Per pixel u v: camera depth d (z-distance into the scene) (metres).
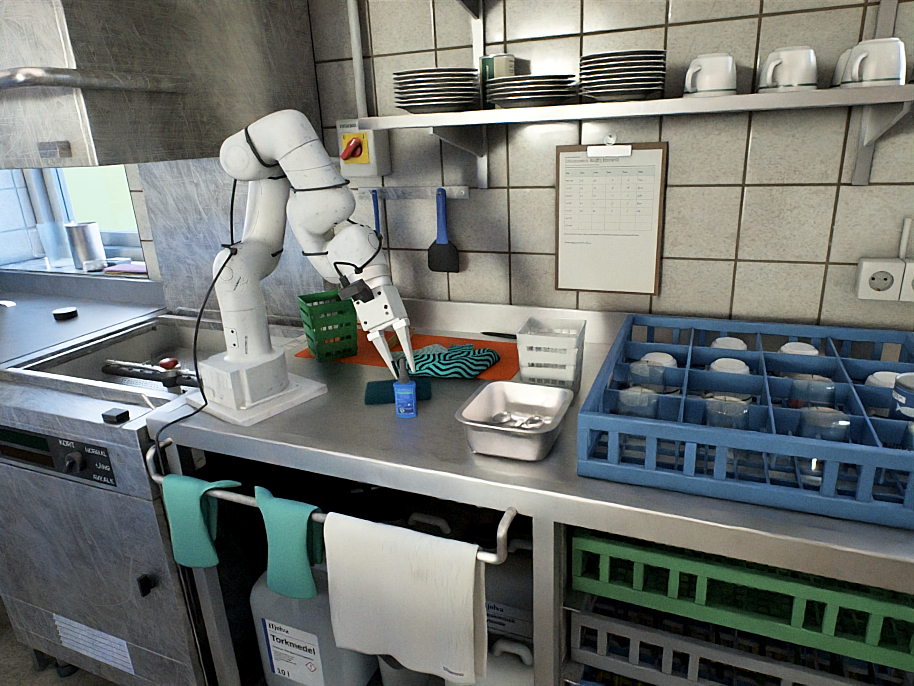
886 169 1.116
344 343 1.390
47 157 1.010
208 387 1.159
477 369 1.257
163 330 1.864
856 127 1.114
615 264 1.345
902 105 0.870
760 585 0.845
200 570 1.221
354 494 1.818
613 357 1.055
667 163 1.256
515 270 1.459
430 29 1.358
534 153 1.355
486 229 1.455
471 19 1.317
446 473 0.885
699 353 1.128
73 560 1.337
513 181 1.393
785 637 0.855
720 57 0.937
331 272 1.082
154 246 1.827
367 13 1.403
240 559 1.388
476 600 0.900
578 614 0.984
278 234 1.200
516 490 0.845
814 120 1.135
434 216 1.497
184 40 1.136
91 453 1.180
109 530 1.243
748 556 0.742
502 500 0.860
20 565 1.440
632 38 1.209
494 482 0.857
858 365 1.035
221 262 1.085
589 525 0.817
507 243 1.446
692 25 1.163
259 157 1.017
